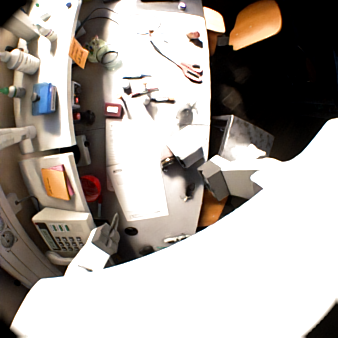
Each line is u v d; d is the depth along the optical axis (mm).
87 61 307
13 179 207
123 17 242
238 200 1372
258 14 202
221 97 1117
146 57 331
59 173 225
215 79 1037
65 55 155
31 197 256
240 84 1057
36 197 257
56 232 243
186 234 666
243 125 538
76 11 104
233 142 570
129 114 409
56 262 251
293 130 1306
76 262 56
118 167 473
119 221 587
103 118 404
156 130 438
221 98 1121
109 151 450
